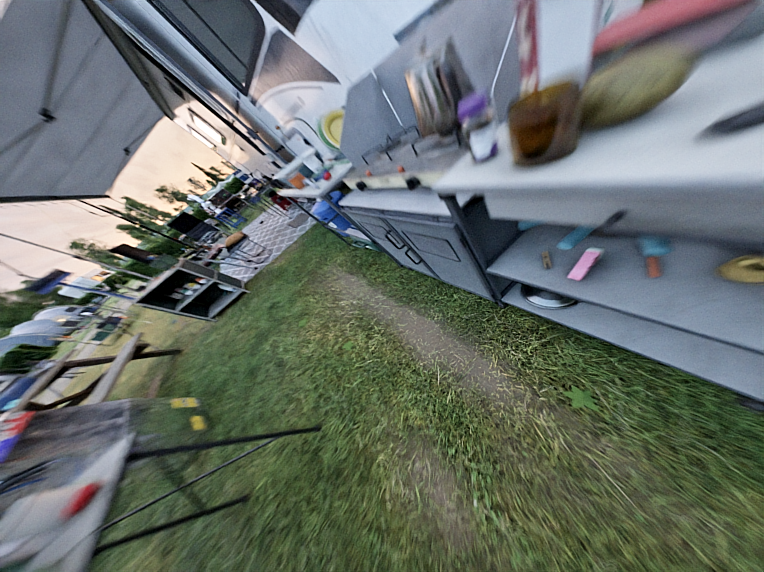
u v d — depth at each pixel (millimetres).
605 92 229
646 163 205
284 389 1257
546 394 687
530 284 559
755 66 214
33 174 2358
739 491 444
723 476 464
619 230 226
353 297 1503
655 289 419
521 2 247
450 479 672
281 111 1642
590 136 268
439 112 462
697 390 550
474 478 633
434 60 398
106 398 1589
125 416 1207
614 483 510
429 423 780
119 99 2750
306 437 1007
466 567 554
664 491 486
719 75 228
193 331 2654
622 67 216
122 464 492
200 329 2596
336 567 671
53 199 2790
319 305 1632
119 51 2288
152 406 1355
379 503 720
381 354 1092
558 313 716
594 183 221
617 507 502
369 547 662
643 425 557
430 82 424
